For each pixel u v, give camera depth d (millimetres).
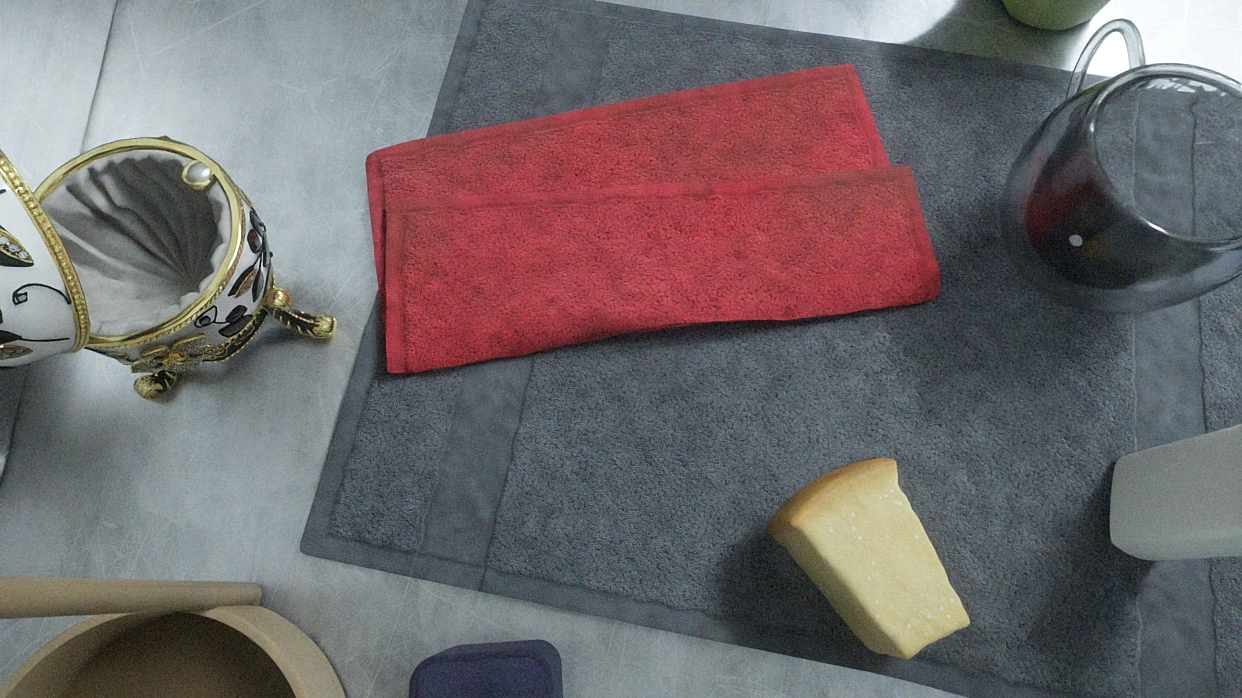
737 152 369
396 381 339
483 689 256
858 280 342
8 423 330
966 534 318
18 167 337
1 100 327
